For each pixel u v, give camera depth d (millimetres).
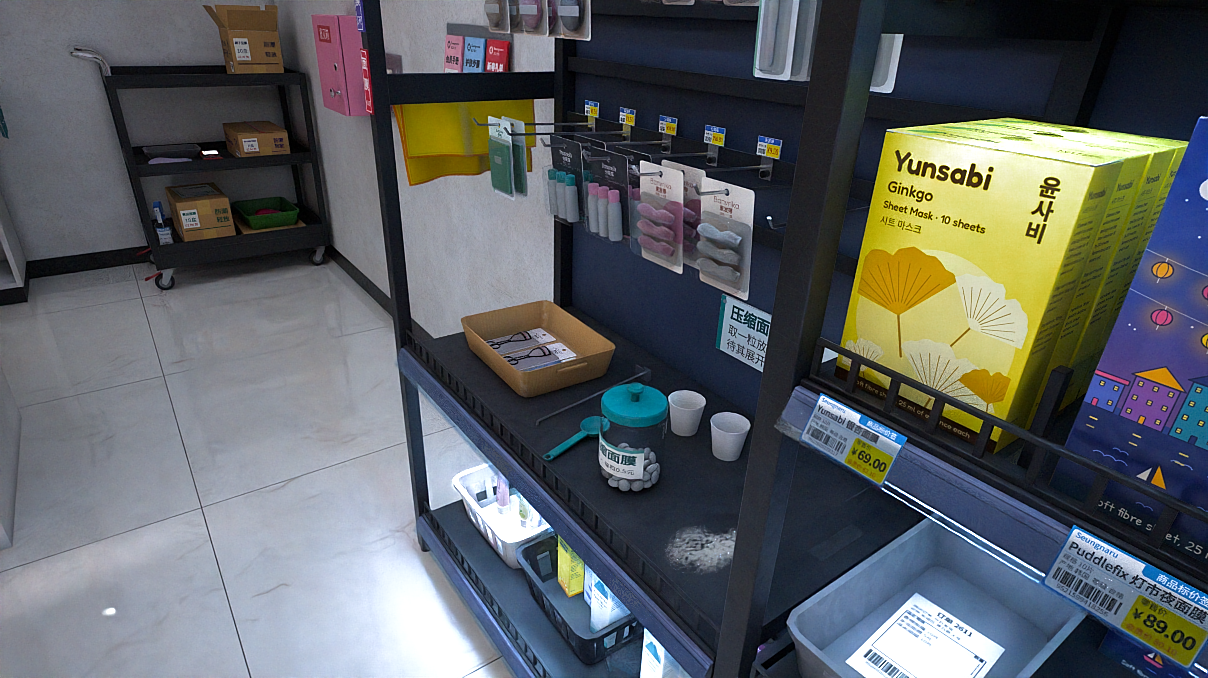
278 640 1324
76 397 2091
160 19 2868
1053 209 369
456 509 1513
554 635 1217
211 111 3102
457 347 1310
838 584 700
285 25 3009
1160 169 413
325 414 2060
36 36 2660
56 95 2762
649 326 1307
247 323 2618
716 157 1030
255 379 2234
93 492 1696
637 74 1135
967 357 428
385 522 1640
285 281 3026
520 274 1736
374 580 1473
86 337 2459
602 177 950
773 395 532
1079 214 361
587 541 850
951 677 679
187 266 3148
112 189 2993
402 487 1762
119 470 1778
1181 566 342
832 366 564
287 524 1620
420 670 1277
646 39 1126
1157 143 430
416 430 1407
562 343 1335
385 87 1111
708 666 694
